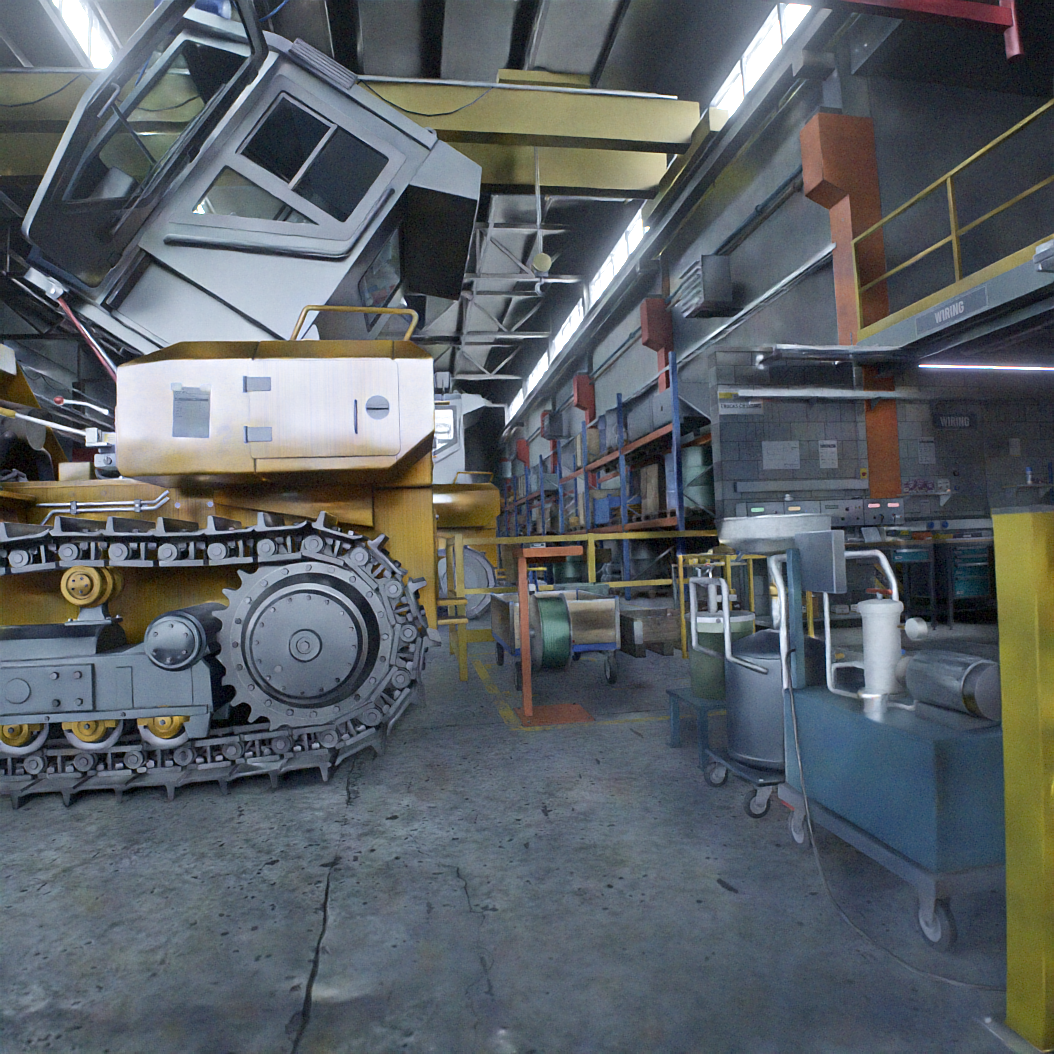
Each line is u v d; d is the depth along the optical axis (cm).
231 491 338.6
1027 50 735.1
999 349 712.2
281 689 292.2
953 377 782.8
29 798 281.9
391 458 302.8
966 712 160.2
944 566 702.5
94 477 357.4
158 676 289.7
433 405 306.5
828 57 785.0
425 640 301.1
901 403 770.8
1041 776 122.7
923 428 773.9
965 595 694.1
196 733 291.1
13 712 277.4
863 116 782.0
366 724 308.6
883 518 732.6
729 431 737.2
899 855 164.1
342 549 329.3
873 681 200.3
